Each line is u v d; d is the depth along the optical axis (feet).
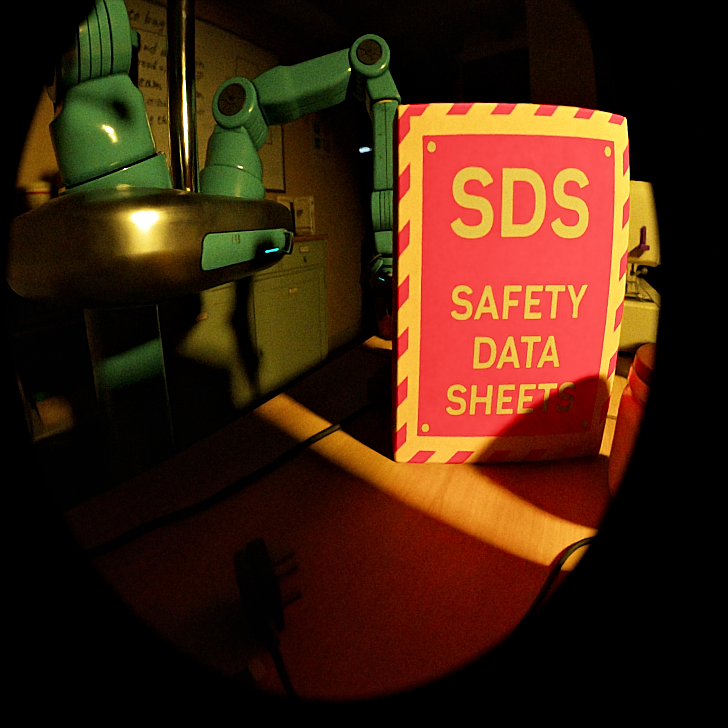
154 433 2.078
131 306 1.114
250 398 5.128
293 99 2.075
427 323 0.990
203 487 0.981
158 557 0.728
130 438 1.899
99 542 0.728
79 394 3.313
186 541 0.786
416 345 1.006
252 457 1.128
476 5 6.350
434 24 7.232
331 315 8.856
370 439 1.209
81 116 0.956
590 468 0.916
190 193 1.227
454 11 6.659
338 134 8.535
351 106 8.931
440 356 0.999
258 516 0.880
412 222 0.952
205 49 5.211
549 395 0.964
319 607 0.636
